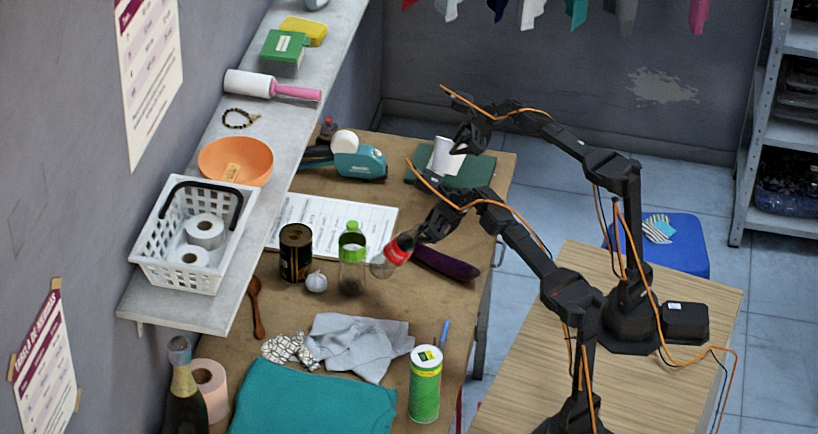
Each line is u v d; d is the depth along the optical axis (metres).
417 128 5.332
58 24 2.266
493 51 5.124
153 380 3.090
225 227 2.942
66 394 2.561
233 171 3.036
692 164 5.227
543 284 3.049
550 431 3.229
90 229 2.567
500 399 3.406
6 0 2.055
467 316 3.463
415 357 3.118
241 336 3.392
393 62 5.243
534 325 3.590
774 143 4.595
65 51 2.315
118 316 2.774
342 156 3.771
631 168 3.364
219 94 3.250
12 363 2.289
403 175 3.842
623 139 5.237
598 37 4.995
